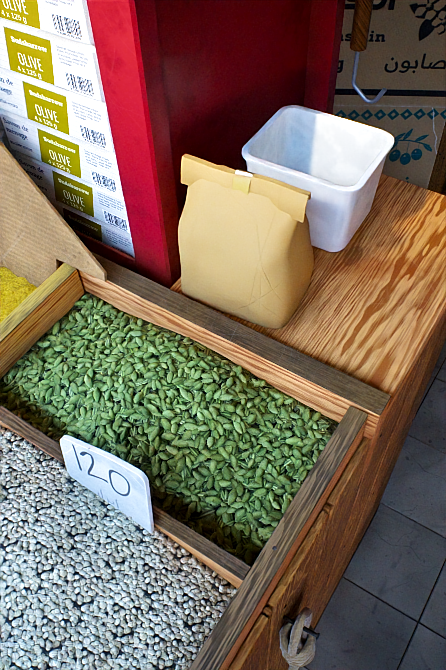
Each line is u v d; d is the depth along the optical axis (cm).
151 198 60.9
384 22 121.2
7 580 45.8
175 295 63.9
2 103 66.2
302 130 72.7
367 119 138.9
